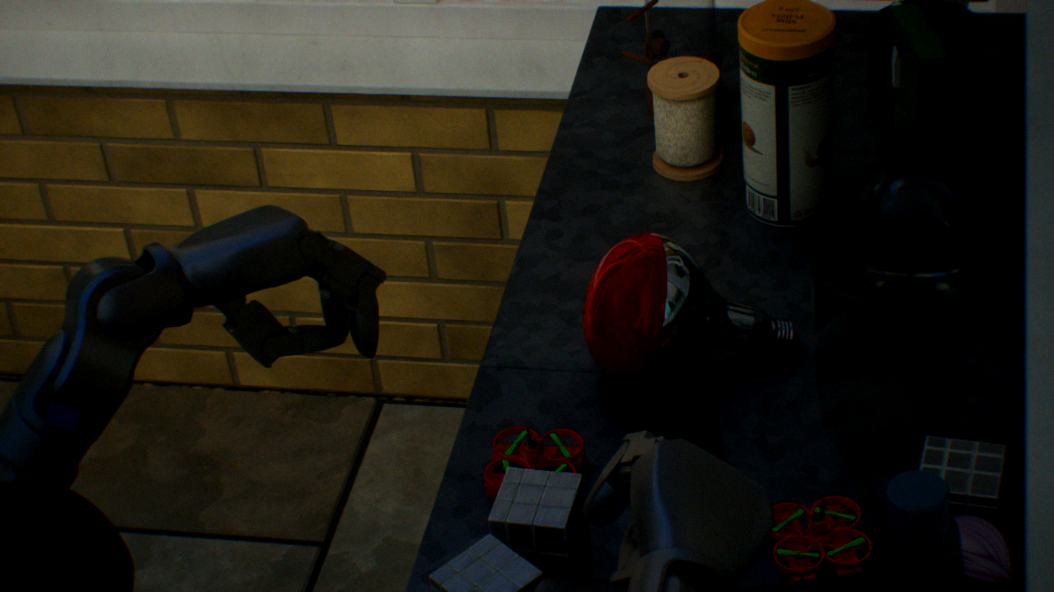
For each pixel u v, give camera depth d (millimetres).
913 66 1545
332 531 2792
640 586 1099
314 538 2781
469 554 1405
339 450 2920
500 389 1634
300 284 2900
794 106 1698
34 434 1241
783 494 1508
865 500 1496
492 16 2633
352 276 1273
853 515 1484
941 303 1674
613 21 2092
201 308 2968
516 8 2619
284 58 2679
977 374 1599
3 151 2844
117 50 2731
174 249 1265
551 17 2618
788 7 1711
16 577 892
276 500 2846
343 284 1273
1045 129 1628
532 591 1386
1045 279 1473
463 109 2657
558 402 1615
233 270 1245
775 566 1450
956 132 1753
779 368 1625
